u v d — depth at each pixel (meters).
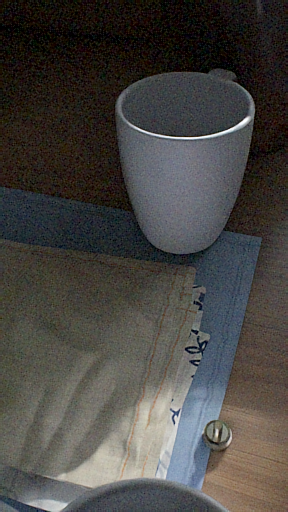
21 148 0.468
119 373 0.311
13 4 0.589
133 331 0.329
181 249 0.363
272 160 0.438
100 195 0.423
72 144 0.467
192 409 0.303
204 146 0.294
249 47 0.366
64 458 0.280
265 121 0.414
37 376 0.313
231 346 0.328
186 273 0.364
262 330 0.335
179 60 0.402
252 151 0.436
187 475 0.280
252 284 0.358
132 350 0.320
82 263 0.371
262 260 0.371
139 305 0.342
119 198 0.420
